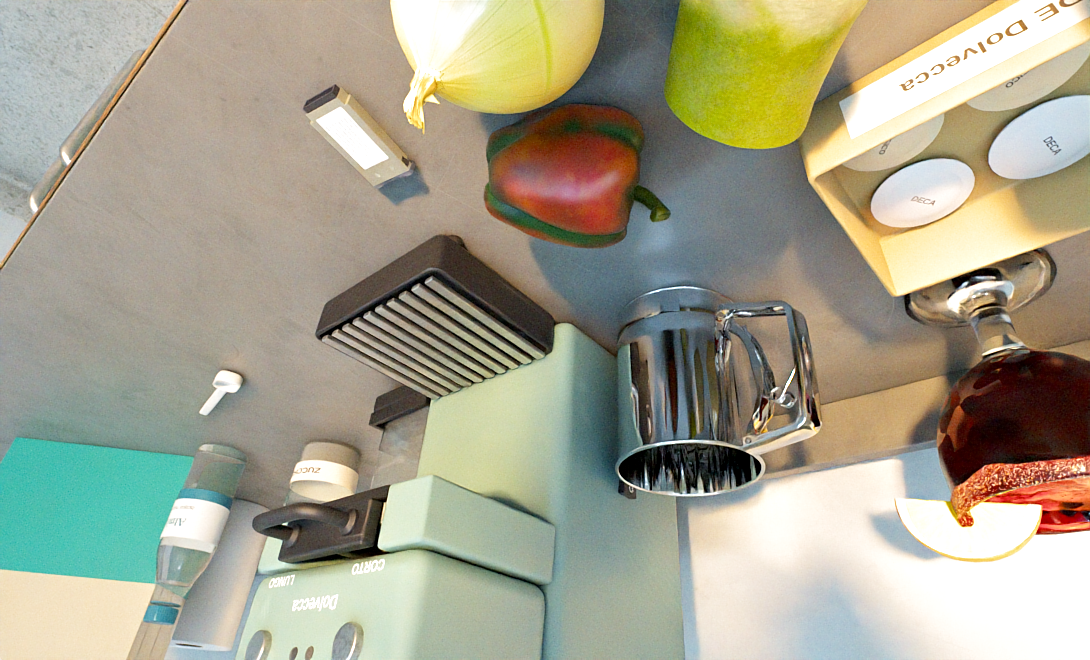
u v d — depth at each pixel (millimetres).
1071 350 491
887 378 557
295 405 685
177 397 688
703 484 474
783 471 600
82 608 725
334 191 407
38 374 662
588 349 501
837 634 543
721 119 269
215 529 751
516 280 473
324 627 327
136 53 583
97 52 1340
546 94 251
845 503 590
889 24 292
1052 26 254
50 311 554
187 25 315
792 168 367
